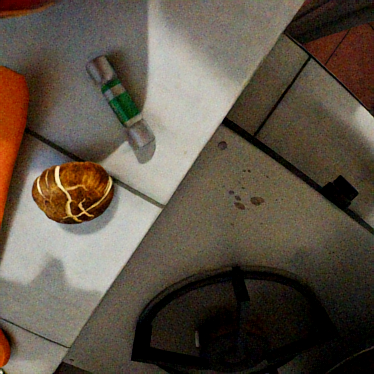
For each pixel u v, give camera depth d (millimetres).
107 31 120
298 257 236
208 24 121
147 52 126
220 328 257
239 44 125
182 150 148
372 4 205
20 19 115
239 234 222
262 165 197
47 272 184
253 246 228
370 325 292
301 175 258
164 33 122
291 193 207
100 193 134
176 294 241
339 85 262
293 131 283
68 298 196
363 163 301
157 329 271
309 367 326
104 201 140
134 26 120
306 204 212
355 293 263
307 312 268
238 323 210
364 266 246
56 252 176
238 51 126
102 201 138
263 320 271
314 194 208
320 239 228
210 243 225
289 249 231
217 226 218
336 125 281
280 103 270
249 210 213
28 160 147
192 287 237
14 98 113
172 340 281
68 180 123
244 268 235
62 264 181
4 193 142
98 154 147
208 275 237
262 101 269
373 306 275
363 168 304
